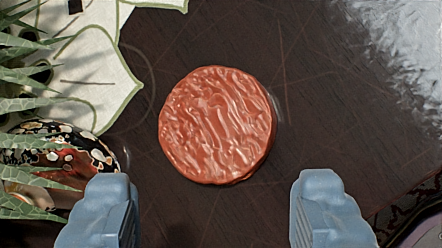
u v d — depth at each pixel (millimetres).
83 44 391
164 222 370
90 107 388
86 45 391
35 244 399
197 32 366
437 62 321
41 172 357
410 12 326
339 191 221
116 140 382
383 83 329
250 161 337
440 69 320
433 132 320
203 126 347
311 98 342
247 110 340
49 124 360
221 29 361
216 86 345
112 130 383
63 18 397
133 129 379
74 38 394
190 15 368
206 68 348
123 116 381
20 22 339
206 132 345
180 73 369
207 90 348
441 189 876
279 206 346
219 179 342
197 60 366
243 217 353
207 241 360
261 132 337
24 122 366
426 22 323
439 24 321
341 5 338
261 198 350
